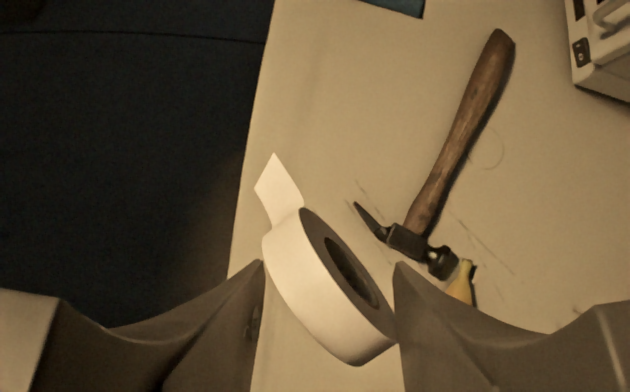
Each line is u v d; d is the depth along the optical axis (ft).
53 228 4.099
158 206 4.216
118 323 4.111
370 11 1.436
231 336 0.341
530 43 1.484
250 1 4.403
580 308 1.445
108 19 4.264
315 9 1.420
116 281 4.135
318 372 1.357
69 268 4.093
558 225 1.452
